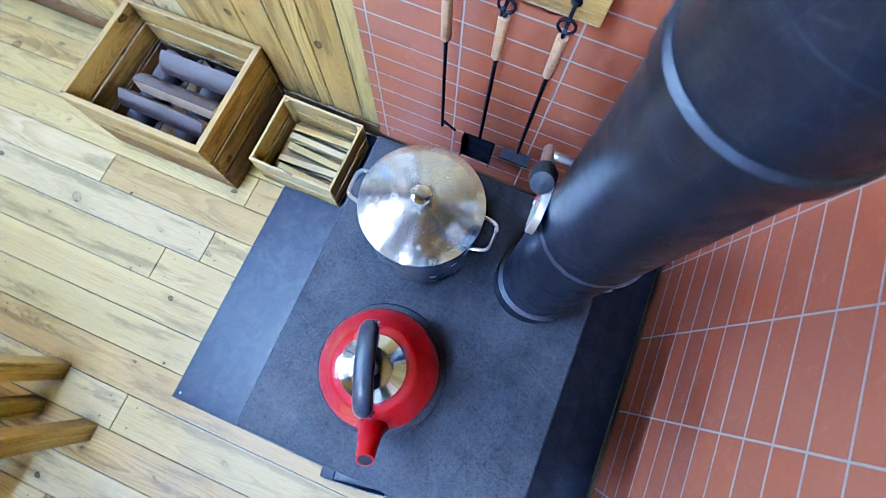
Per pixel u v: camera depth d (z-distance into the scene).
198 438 1.473
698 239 0.312
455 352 0.800
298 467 1.456
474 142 1.293
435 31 1.041
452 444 0.764
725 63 0.194
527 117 1.206
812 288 0.838
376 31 1.126
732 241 1.177
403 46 1.138
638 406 1.317
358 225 0.853
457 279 0.831
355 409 0.576
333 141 1.674
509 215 0.861
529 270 0.592
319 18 1.211
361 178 0.875
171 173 1.691
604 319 1.578
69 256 1.611
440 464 0.756
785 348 0.844
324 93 1.599
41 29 1.834
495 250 0.845
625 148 0.288
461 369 0.793
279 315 1.568
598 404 1.511
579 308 0.821
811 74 0.166
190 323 1.560
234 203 1.679
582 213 0.380
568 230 0.422
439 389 0.781
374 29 1.122
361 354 0.576
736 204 0.251
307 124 1.732
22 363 1.336
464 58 1.088
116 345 1.542
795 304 0.864
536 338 0.807
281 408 0.774
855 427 0.648
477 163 1.570
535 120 1.204
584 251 0.418
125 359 1.529
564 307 0.664
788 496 0.710
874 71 0.152
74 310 1.566
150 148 1.604
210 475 1.448
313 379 0.786
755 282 1.013
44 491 1.429
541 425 0.772
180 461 1.456
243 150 1.596
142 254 1.616
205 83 1.572
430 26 1.032
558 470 1.461
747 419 0.866
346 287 0.825
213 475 1.448
